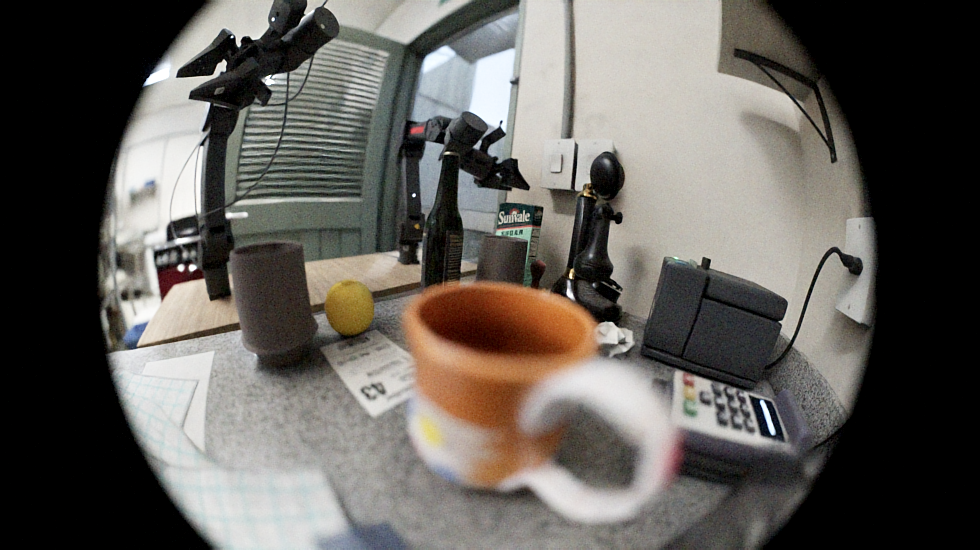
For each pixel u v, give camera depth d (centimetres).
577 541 6.1
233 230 59.9
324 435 11.0
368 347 22.4
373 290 43.5
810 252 12.8
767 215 21.7
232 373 11.7
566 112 44.9
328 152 86.2
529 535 6.9
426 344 7.5
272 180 70.0
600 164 31.4
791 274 18.4
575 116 45.8
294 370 15.9
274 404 11.4
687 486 7.4
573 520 7.6
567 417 9.4
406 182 62.3
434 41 87.6
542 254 57.4
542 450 8.4
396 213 126.1
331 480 8.0
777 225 20.2
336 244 102.5
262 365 14.6
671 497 7.1
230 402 8.9
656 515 6.3
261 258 12.8
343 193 99.5
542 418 7.2
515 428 7.5
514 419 7.3
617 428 14.7
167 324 11.0
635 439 13.2
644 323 36.4
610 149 38.8
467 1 57.5
